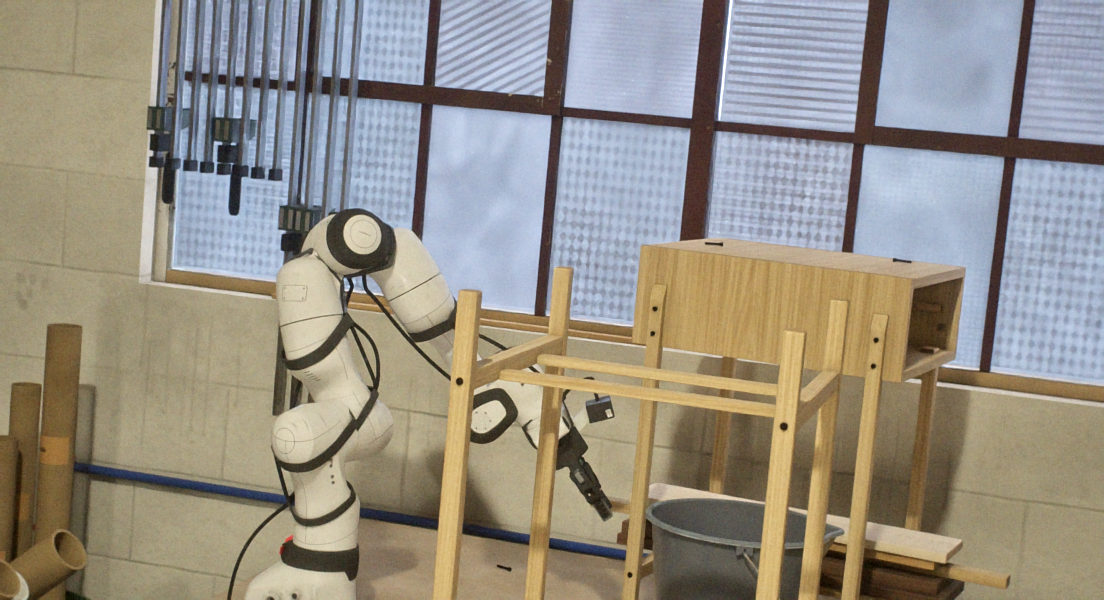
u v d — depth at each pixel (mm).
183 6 4001
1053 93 3647
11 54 4215
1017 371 3713
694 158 3826
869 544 3162
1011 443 3633
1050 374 3695
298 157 3972
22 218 4244
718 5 3784
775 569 2076
